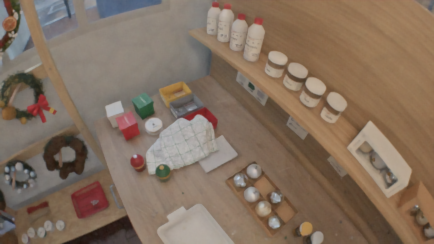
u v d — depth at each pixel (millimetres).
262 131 923
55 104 844
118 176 730
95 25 730
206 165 780
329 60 517
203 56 1270
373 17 329
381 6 293
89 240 1202
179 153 795
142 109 882
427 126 278
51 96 801
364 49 397
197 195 706
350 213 614
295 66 562
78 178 1322
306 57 590
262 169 757
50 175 1108
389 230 432
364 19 356
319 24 489
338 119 534
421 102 284
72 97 889
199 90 1090
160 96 1043
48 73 625
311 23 512
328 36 482
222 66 1045
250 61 702
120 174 736
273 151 850
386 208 330
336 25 441
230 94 1082
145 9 820
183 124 824
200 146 794
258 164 805
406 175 306
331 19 446
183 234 601
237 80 984
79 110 968
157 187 716
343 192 630
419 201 253
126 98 1125
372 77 407
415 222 278
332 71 523
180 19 975
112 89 1020
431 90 246
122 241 1249
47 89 763
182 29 1030
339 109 461
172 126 843
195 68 1305
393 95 362
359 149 457
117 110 849
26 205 1091
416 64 269
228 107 1015
